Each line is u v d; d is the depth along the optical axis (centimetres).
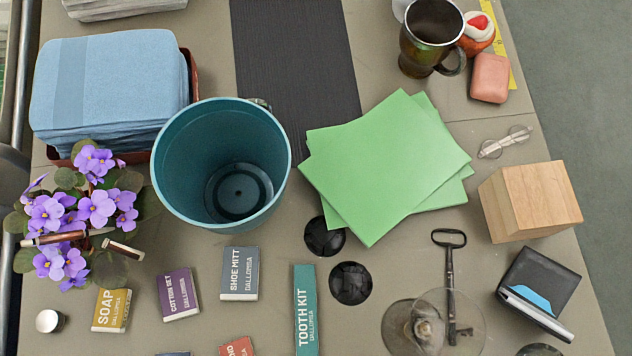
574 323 70.4
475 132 80.6
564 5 195.1
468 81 83.9
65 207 63.8
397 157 75.5
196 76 80.6
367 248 73.4
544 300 70.3
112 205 60.8
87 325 68.7
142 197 65.8
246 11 87.6
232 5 88.0
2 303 73.1
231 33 86.2
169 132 62.4
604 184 169.0
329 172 74.2
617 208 166.1
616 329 152.4
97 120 67.2
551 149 173.2
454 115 81.6
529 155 79.3
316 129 77.6
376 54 85.4
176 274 69.7
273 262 72.4
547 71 184.3
